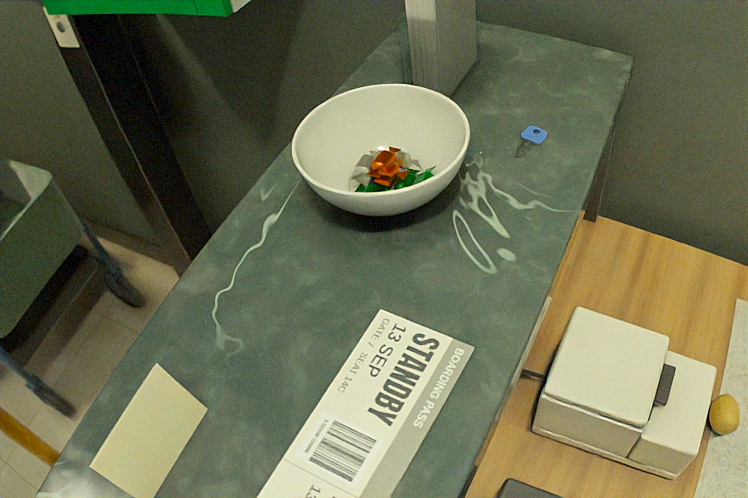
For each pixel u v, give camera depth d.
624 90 0.638
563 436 0.709
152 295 1.882
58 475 0.427
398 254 0.522
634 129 0.809
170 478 0.423
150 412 0.411
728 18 0.599
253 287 0.515
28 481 1.534
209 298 0.513
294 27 0.923
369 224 0.544
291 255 0.531
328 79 0.994
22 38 1.247
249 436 0.439
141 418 0.405
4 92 1.522
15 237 1.240
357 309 0.494
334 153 0.562
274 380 0.464
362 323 0.486
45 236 1.332
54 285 1.642
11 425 1.130
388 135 0.575
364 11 0.843
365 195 0.470
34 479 1.538
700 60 0.668
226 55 1.040
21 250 1.270
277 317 0.496
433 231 0.533
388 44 0.712
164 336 0.495
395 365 0.461
